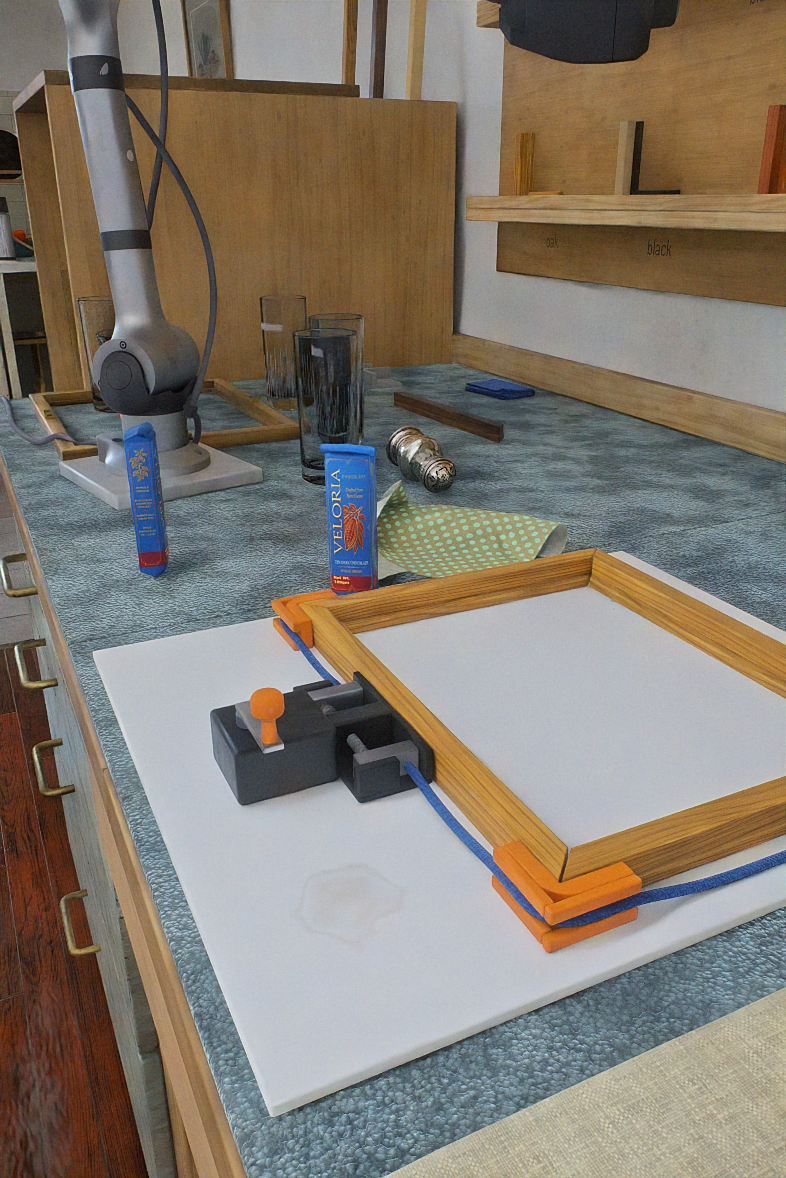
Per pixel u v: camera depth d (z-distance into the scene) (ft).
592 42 2.167
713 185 3.581
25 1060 4.363
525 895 1.195
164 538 2.381
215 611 2.191
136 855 1.408
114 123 2.763
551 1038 1.075
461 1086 1.017
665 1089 1.009
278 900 1.260
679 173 3.730
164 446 3.088
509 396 4.457
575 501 2.972
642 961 1.171
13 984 4.787
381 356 5.408
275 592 2.295
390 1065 1.033
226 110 4.600
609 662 1.900
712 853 1.319
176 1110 2.562
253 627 2.062
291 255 4.983
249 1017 1.080
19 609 9.165
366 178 5.013
